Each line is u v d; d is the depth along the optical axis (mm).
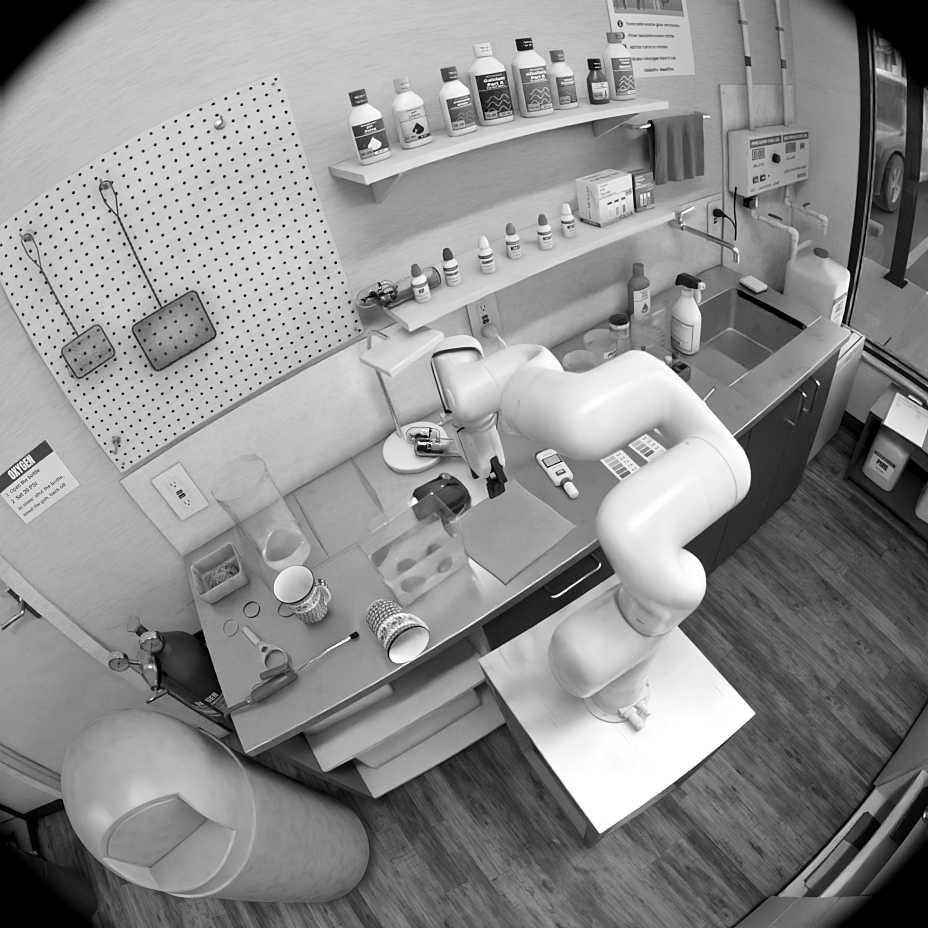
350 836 1346
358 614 1080
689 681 879
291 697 966
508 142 1123
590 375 516
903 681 1365
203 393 1075
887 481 1849
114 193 714
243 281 990
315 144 913
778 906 847
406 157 860
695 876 1168
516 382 602
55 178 651
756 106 1412
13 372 792
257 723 932
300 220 981
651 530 438
